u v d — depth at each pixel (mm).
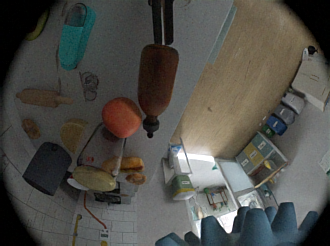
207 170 2328
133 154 337
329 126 529
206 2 108
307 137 935
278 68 944
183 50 173
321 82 500
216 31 149
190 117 1318
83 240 422
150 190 1059
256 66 944
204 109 1270
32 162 163
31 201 176
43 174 174
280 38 651
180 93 232
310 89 715
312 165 763
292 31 517
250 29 657
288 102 1165
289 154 1234
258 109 1390
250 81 1075
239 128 1594
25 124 157
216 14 124
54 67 131
